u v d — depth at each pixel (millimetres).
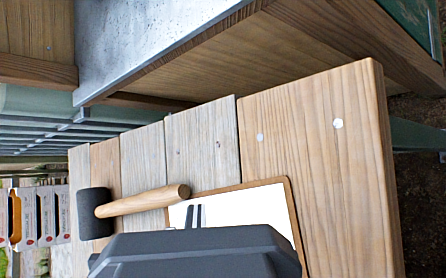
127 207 481
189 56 492
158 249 160
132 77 487
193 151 419
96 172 670
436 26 754
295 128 300
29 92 663
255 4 300
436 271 877
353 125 259
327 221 275
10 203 2661
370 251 248
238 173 357
